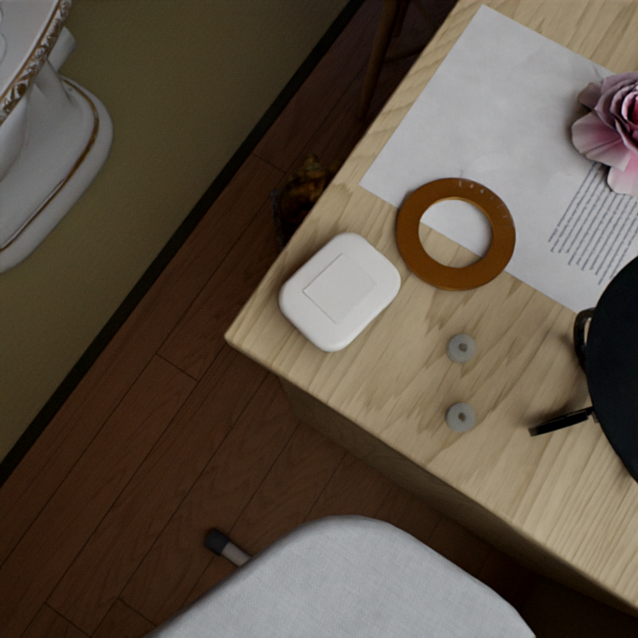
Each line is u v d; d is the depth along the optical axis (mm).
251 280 1229
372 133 506
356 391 452
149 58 1358
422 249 474
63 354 1191
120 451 1145
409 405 450
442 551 1102
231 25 1380
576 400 451
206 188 1280
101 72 1349
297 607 342
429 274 469
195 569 1094
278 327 464
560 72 520
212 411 1164
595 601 870
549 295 471
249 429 1156
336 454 1144
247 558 1073
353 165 498
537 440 444
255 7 1392
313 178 1038
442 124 508
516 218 487
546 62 523
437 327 465
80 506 1120
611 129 493
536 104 512
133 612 1076
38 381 1178
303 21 1383
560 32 530
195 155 1299
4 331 1202
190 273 1233
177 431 1154
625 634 762
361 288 445
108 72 1349
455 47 526
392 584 345
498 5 537
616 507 432
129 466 1138
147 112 1325
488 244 481
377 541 351
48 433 1153
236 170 1290
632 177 488
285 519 1115
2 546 1103
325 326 438
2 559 1097
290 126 1316
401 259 478
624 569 422
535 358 459
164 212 1266
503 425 446
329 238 482
